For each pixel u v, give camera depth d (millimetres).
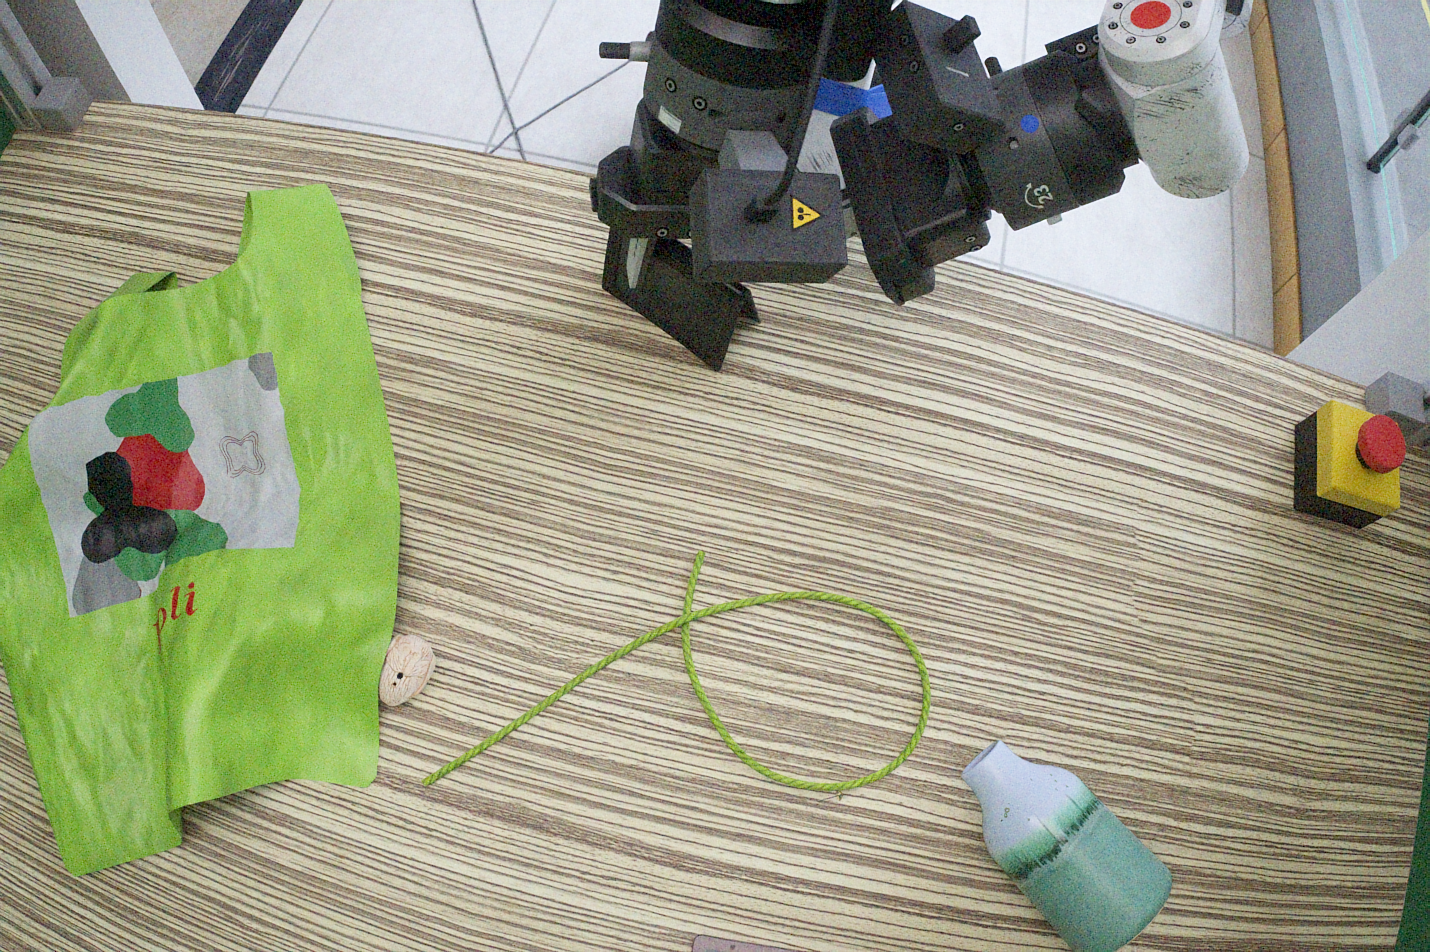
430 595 616
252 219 691
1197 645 627
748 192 456
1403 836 583
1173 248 1615
